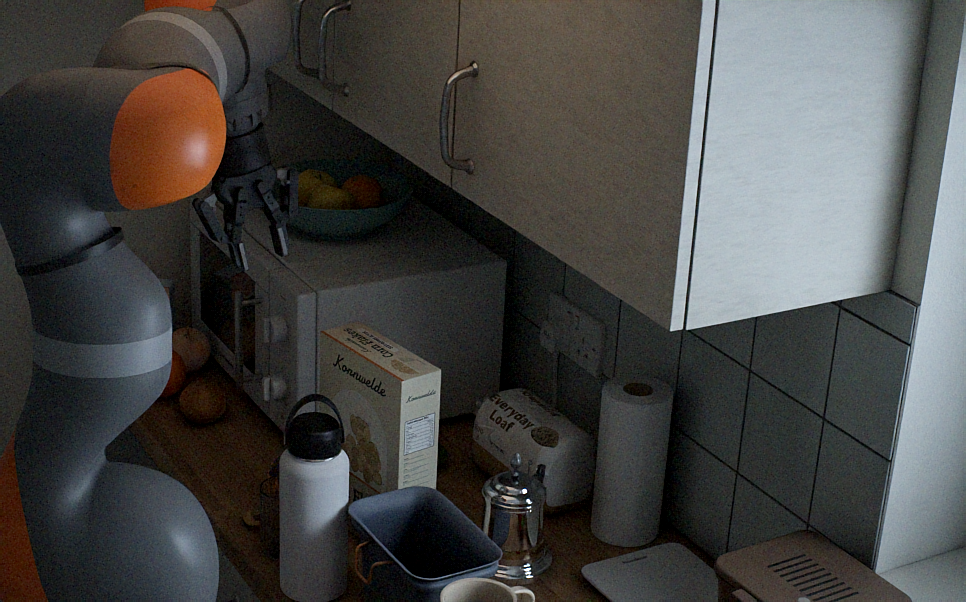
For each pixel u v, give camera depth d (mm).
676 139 1756
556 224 1994
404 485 2274
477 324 2661
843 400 2068
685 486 2403
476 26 2087
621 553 2376
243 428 2662
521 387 2781
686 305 1822
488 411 2524
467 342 2665
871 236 1921
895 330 1966
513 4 2001
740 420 2263
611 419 2329
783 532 2216
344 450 2354
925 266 1915
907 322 1945
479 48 2089
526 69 1998
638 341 2453
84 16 2702
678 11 1716
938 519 2099
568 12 1898
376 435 2281
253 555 2319
